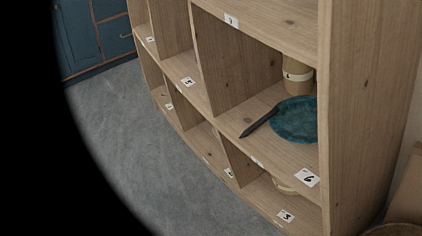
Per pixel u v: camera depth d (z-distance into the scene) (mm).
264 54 793
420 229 612
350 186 533
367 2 398
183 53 915
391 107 611
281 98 796
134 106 1124
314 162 589
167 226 580
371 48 445
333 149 419
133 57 1515
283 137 623
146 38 947
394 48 530
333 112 390
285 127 672
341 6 345
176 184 798
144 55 1078
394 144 732
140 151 870
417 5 582
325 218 495
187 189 798
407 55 608
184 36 920
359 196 610
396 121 679
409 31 579
